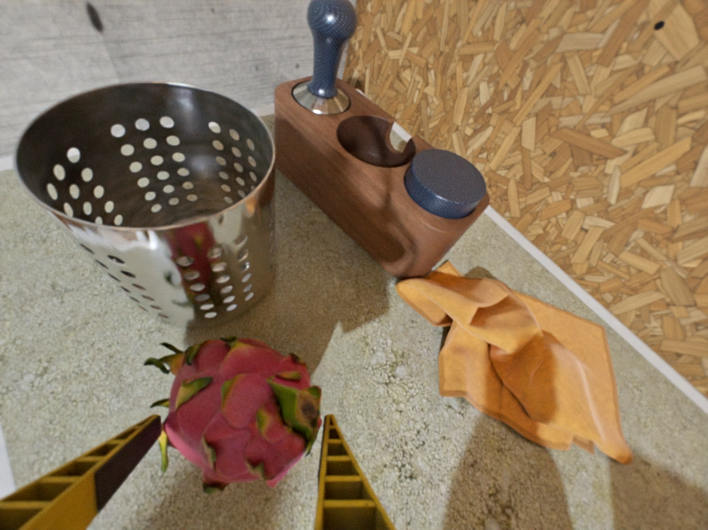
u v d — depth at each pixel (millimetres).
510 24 364
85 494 111
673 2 265
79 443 183
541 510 215
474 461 224
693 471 255
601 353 301
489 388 256
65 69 362
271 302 259
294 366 169
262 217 174
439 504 205
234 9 422
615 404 273
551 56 346
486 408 246
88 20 343
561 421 229
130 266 149
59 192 164
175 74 438
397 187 247
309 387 144
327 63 262
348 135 311
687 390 301
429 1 426
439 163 249
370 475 205
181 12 389
